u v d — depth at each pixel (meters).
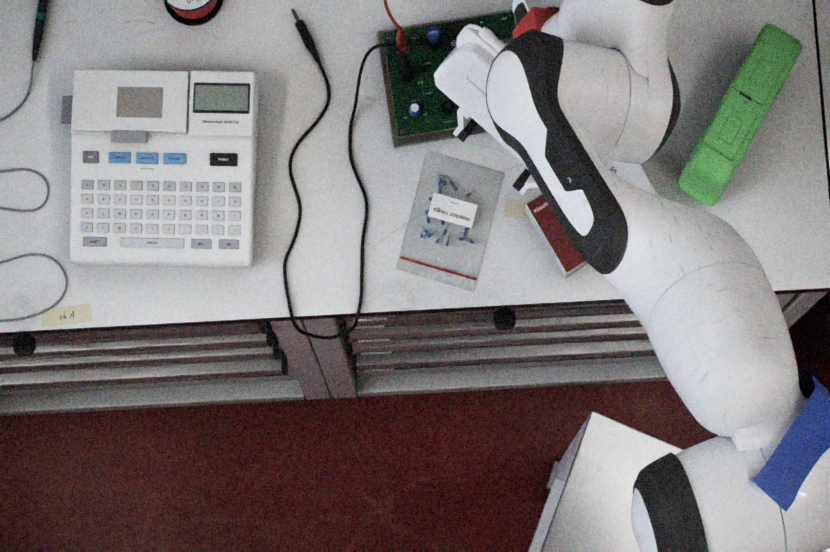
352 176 2.105
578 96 1.698
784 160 2.101
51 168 2.111
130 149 2.055
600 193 1.603
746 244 1.593
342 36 2.133
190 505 2.942
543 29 1.837
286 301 2.081
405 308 2.078
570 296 2.078
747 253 1.577
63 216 2.101
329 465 2.950
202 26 2.137
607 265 1.602
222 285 2.085
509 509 2.934
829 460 1.520
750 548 1.518
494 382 2.919
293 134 2.114
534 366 2.910
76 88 2.057
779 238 2.085
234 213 2.052
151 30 2.137
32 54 2.127
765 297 1.543
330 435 2.958
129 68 2.130
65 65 2.131
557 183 1.648
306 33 2.123
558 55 1.697
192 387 2.924
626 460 2.215
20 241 2.097
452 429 2.957
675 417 2.955
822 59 2.120
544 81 1.679
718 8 2.132
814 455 1.518
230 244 2.052
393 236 2.092
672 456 1.550
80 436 2.964
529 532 2.928
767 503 1.511
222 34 2.135
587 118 1.709
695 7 2.133
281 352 2.629
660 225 1.584
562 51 1.703
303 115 2.117
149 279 2.088
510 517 2.932
